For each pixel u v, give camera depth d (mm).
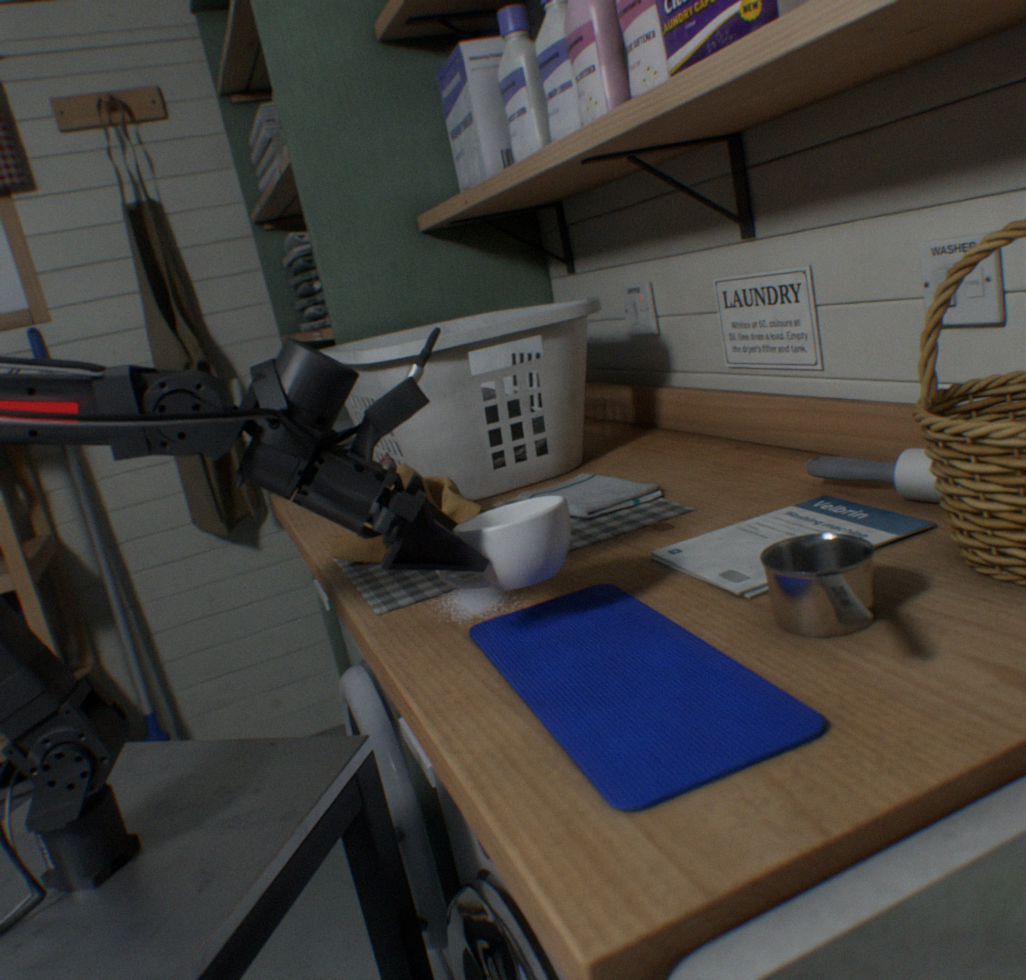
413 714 639
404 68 1568
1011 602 604
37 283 2206
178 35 2223
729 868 407
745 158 1094
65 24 2129
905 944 399
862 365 1004
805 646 603
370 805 806
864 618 516
